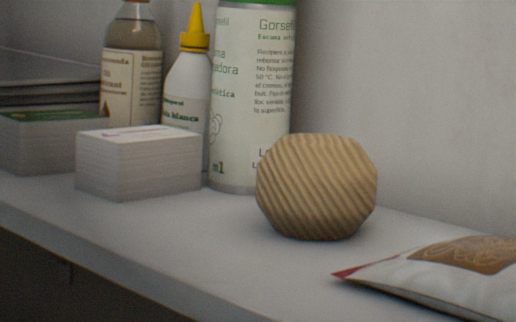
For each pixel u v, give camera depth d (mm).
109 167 663
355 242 603
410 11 703
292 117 781
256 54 716
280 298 480
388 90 714
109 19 963
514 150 639
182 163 707
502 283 455
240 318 466
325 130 756
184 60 802
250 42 716
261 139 719
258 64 717
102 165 668
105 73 842
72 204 641
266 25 718
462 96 669
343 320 453
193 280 498
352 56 739
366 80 729
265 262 543
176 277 503
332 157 594
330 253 573
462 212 665
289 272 527
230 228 615
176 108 798
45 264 1040
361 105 731
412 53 700
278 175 590
